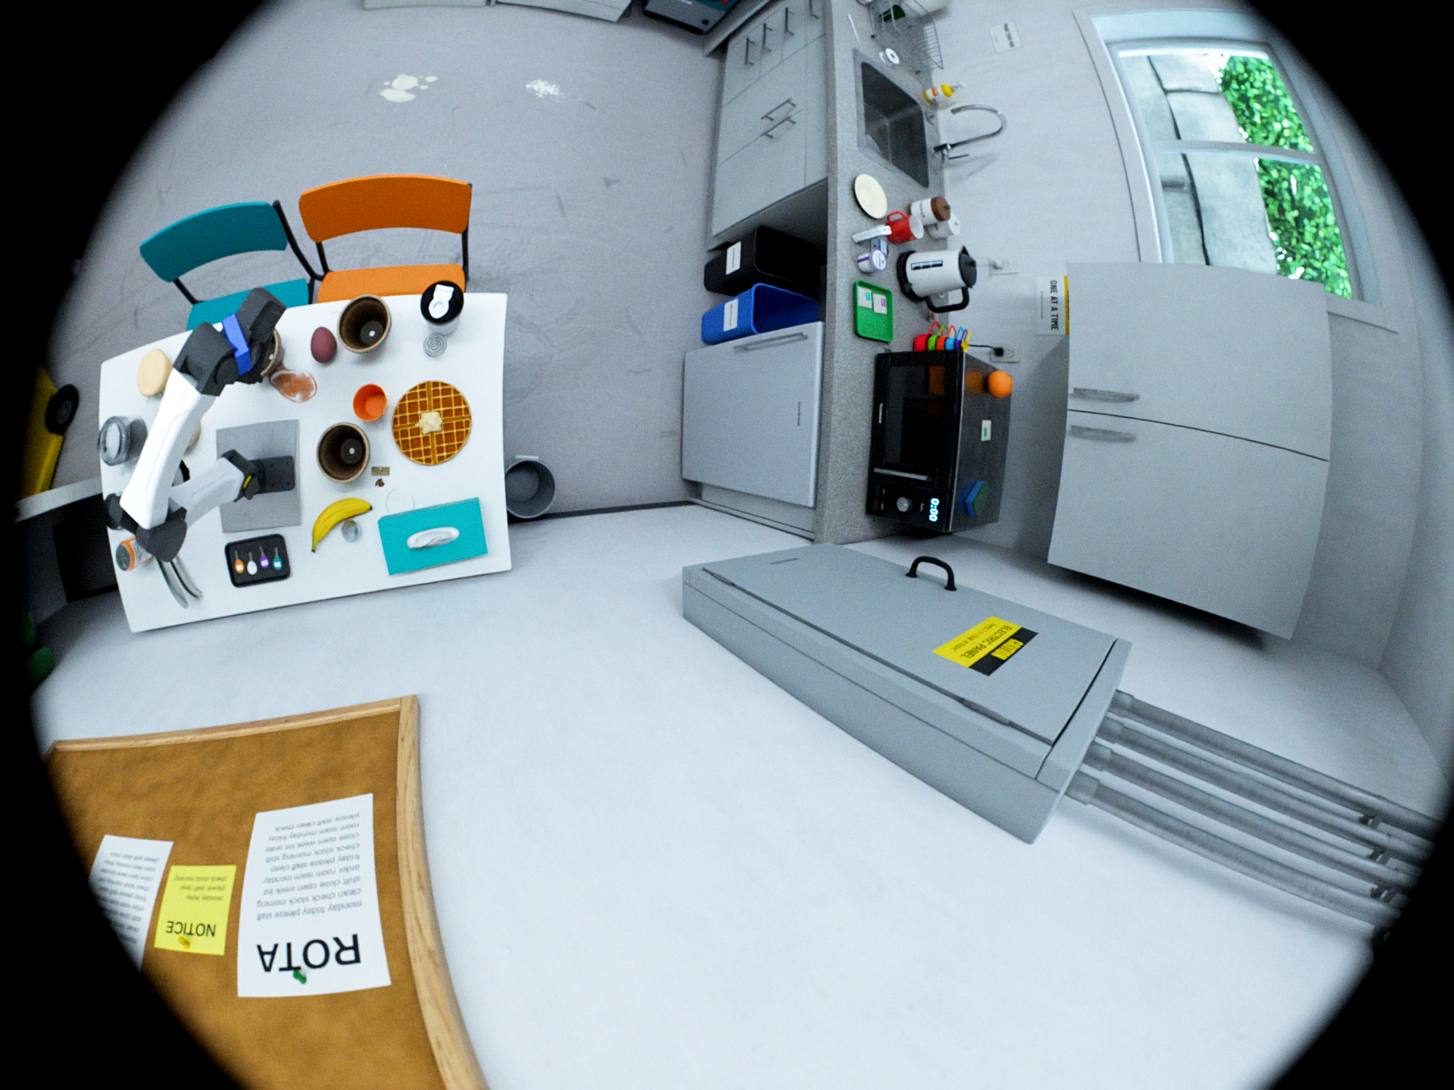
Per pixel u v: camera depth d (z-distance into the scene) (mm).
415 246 1029
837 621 555
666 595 888
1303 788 196
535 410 1501
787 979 208
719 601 675
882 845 326
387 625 641
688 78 1330
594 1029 157
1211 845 193
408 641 601
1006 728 338
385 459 698
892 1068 136
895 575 745
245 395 453
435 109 819
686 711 519
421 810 294
